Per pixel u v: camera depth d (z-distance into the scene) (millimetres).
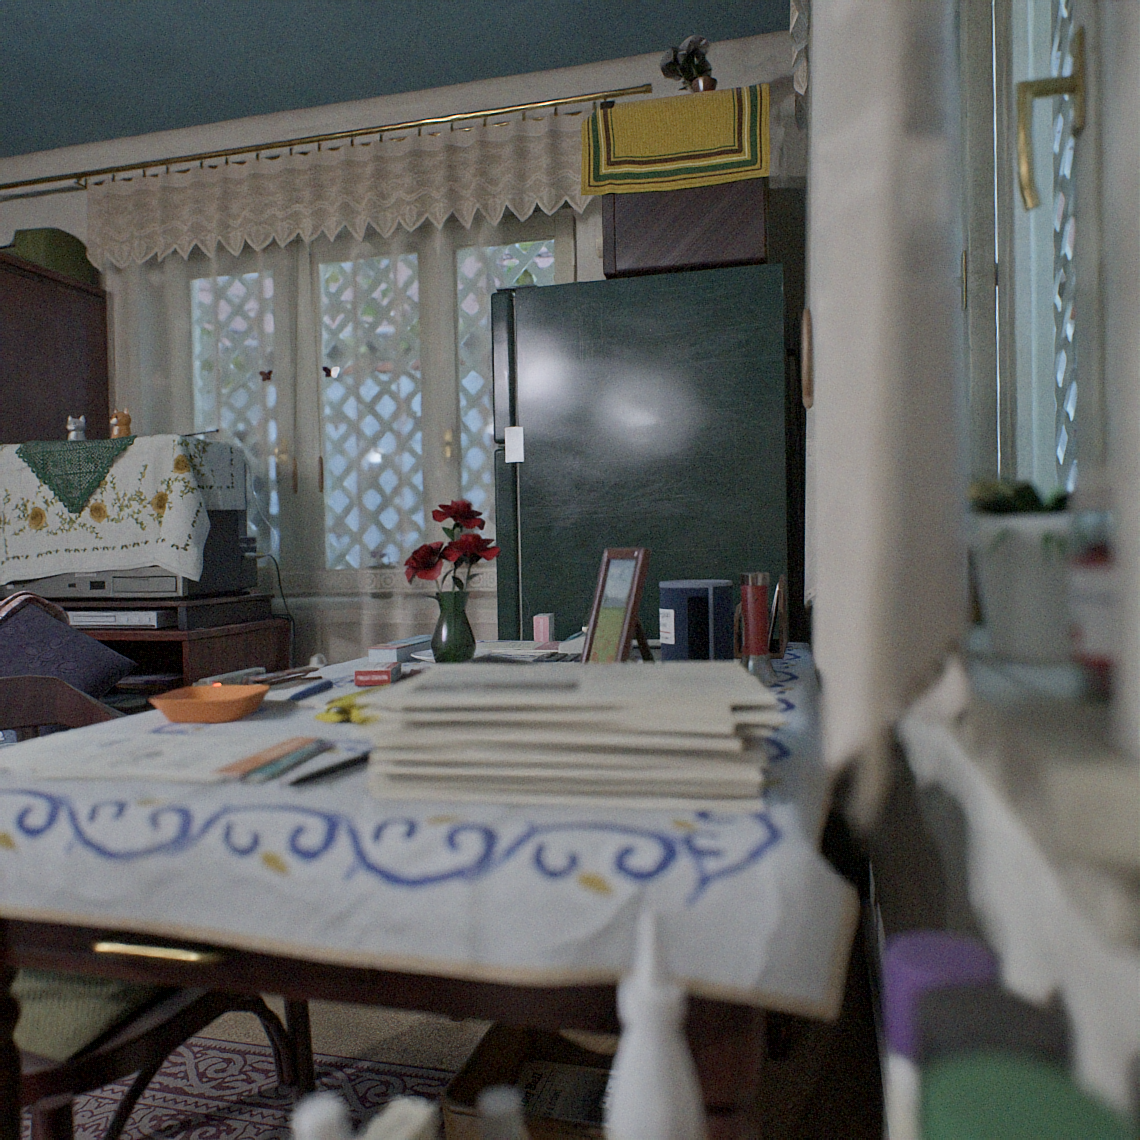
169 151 3058
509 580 2106
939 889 924
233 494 2550
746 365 1957
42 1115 890
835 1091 1614
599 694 687
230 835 661
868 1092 1609
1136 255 344
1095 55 797
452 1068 1710
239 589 2588
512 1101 516
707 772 651
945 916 883
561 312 2060
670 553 2008
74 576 2438
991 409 1413
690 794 664
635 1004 472
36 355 2810
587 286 2043
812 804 738
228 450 2532
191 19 2392
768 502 1951
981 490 666
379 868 621
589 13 2400
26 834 706
